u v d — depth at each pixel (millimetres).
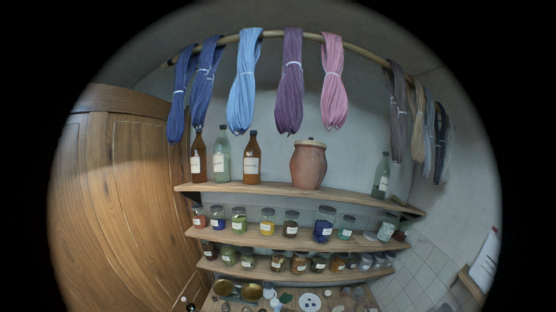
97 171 122
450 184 242
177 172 601
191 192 648
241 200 755
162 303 433
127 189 287
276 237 667
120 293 193
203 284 946
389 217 594
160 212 509
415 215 558
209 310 733
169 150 491
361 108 461
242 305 836
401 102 162
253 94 238
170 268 570
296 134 580
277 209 765
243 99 237
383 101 399
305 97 482
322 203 730
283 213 773
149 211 431
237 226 638
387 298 671
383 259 691
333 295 939
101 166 135
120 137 181
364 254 805
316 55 326
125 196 281
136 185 333
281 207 758
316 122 541
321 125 546
